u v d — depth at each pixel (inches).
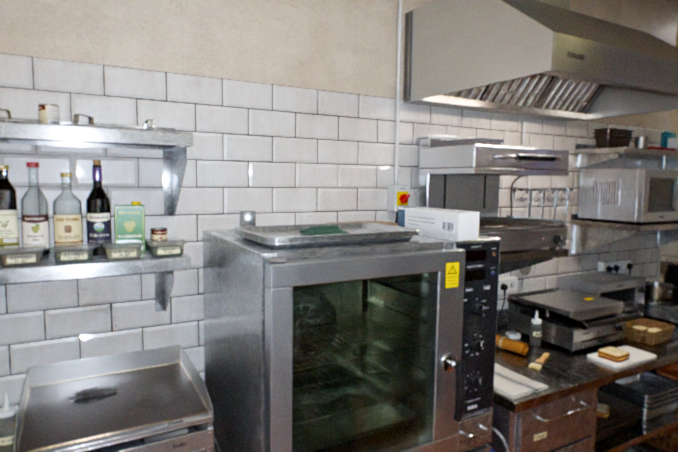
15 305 61.33
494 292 64.52
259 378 49.80
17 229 58.33
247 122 74.00
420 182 89.03
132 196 66.87
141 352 65.16
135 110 66.17
